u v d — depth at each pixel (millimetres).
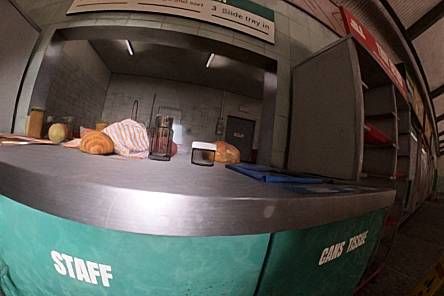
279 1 893
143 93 3911
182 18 714
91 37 673
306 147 730
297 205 170
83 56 2117
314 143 683
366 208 227
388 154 652
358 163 456
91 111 3025
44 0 388
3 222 79
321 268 223
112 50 2561
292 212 169
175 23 706
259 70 3124
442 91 1509
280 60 889
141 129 415
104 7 559
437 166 6609
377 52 554
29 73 464
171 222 132
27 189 89
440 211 1878
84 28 574
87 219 110
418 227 1492
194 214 138
